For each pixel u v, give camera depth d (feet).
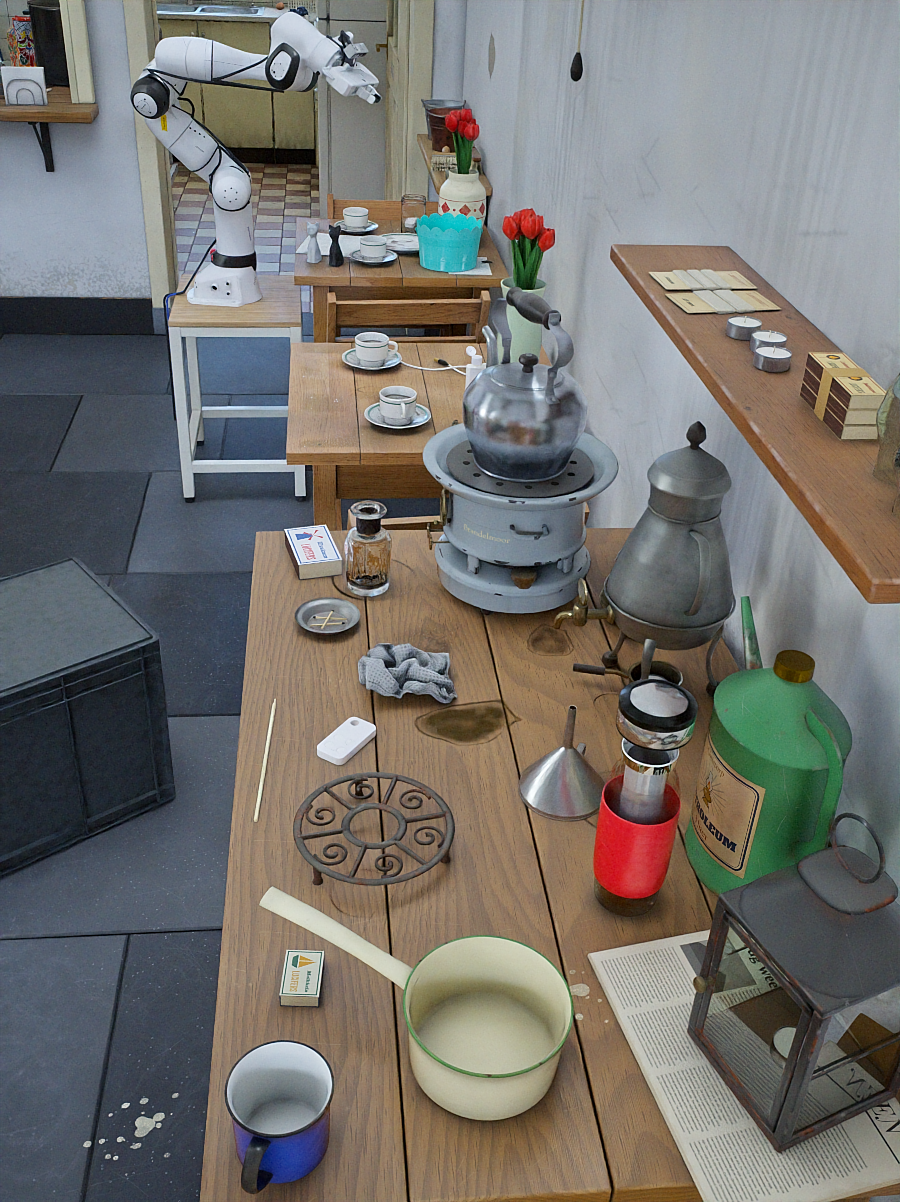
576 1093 3.288
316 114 24.983
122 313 15.987
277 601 5.404
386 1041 3.406
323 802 4.261
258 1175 2.973
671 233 6.198
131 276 15.767
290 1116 3.180
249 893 3.872
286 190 23.601
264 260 19.422
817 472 3.300
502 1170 3.084
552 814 4.229
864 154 3.994
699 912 3.882
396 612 5.368
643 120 6.692
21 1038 6.545
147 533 11.460
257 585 5.516
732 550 5.356
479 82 13.395
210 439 13.374
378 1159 3.095
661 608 4.405
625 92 7.071
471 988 3.531
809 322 4.431
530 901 3.894
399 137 16.275
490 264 11.305
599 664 5.078
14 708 7.066
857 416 3.462
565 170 8.825
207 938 7.202
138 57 14.304
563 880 3.980
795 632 4.654
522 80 10.597
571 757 4.239
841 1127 3.210
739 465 5.247
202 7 24.732
